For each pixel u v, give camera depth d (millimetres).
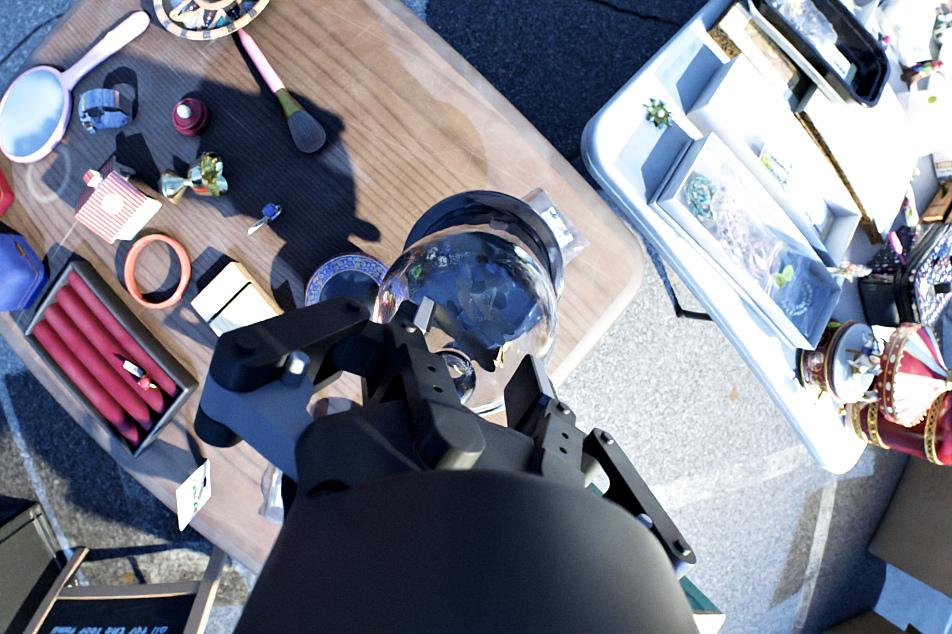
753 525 1516
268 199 404
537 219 302
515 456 107
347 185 419
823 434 590
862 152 509
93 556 1012
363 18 406
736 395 1427
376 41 411
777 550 1570
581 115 1228
